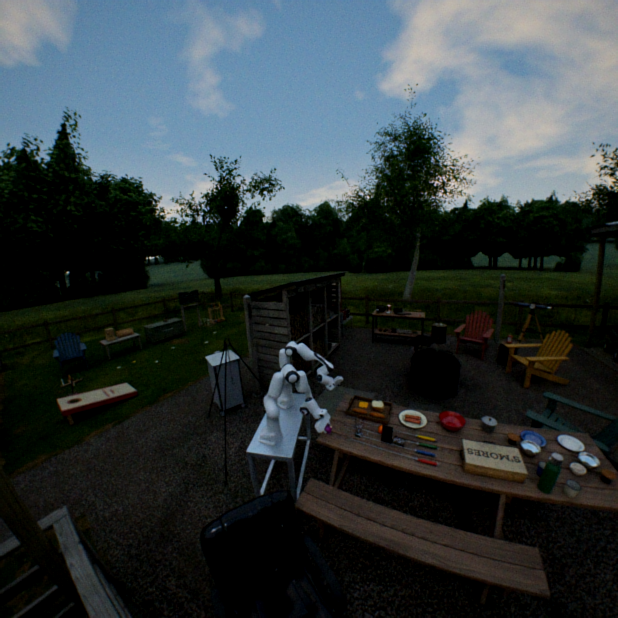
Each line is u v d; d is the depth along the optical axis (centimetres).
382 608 98.9
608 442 126.5
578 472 99.7
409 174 808.8
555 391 283.4
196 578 118.3
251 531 88.5
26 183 1637.4
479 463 123.8
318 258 4896.6
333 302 557.8
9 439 220.9
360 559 131.6
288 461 158.7
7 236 1590.2
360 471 213.8
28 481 169.1
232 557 83.7
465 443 142.8
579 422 212.9
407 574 116.7
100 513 155.9
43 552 64.7
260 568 89.4
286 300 336.9
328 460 232.1
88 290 2449.1
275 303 345.1
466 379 363.9
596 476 95.4
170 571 120.5
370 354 511.8
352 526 127.1
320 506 143.8
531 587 70.5
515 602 83.1
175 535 148.4
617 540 89.4
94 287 2526.8
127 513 161.2
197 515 168.5
